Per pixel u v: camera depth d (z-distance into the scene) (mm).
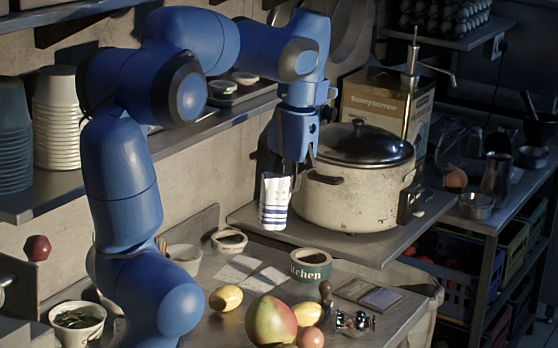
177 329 1466
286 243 2631
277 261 2410
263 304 1923
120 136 1380
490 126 3834
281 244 2641
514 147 3580
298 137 1860
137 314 1479
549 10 3609
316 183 2487
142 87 1384
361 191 2453
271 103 2087
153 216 1453
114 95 1410
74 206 2001
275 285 2284
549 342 3833
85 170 1408
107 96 1406
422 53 3292
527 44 3687
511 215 2986
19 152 1506
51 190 1537
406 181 2518
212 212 2502
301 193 2540
